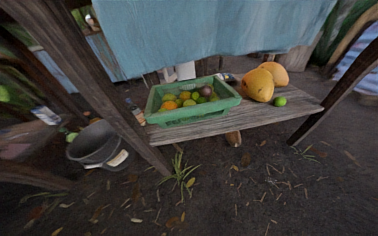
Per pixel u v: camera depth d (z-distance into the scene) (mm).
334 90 349
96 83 169
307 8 91
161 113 316
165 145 725
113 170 583
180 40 102
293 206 395
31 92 1364
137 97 1342
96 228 393
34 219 408
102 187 535
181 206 453
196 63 2377
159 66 118
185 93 476
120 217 429
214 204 448
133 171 599
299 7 91
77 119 734
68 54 130
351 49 963
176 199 477
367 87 870
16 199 482
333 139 601
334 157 515
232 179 520
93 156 422
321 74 1364
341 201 364
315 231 317
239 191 475
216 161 603
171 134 376
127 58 104
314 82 1236
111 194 507
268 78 397
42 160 693
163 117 314
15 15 92
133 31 91
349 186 397
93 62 166
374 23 807
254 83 418
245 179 512
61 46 121
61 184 483
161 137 369
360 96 869
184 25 94
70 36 124
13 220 412
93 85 170
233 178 523
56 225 392
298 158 551
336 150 542
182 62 116
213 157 624
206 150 665
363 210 330
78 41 137
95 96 184
